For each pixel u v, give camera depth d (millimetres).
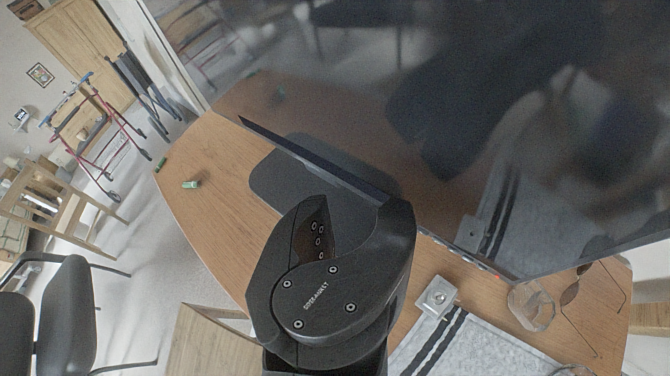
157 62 1213
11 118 1081
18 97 1079
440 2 58
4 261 732
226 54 193
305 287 98
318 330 79
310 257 156
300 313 87
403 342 233
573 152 61
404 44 87
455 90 90
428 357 216
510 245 145
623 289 164
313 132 223
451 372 197
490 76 71
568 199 77
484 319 226
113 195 1236
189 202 399
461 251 216
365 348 81
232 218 365
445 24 66
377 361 105
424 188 175
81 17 1175
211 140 481
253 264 319
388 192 223
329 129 199
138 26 827
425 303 231
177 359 308
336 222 320
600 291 181
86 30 1310
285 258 115
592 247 77
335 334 77
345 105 156
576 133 55
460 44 69
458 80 84
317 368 74
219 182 410
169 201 412
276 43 139
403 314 256
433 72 90
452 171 137
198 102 1419
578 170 63
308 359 78
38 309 872
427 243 298
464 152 117
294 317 85
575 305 188
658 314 116
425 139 132
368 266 105
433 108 108
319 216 161
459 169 130
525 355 178
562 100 52
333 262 110
